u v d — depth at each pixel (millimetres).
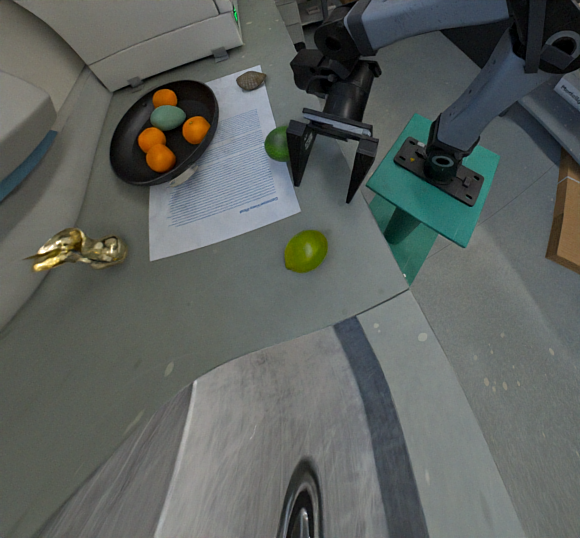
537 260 926
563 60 185
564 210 988
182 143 473
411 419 194
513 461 577
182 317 259
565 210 987
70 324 253
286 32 753
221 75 627
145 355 230
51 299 271
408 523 271
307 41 2232
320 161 447
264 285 304
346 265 325
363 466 286
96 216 352
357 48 295
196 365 224
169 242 337
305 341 394
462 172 472
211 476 292
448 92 1728
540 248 963
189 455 302
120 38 504
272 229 363
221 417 315
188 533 280
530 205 1128
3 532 195
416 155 505
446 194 452
